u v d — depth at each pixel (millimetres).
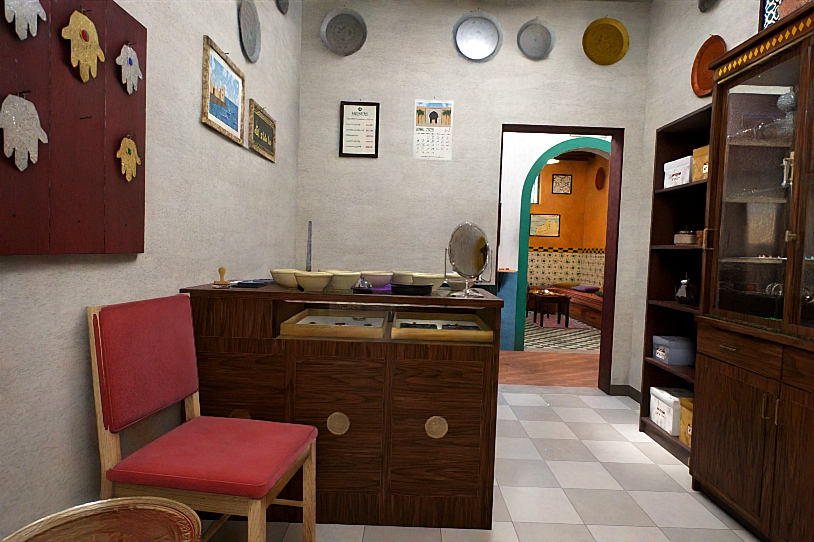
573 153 8963
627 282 3758
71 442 1283
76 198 1235
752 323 1960
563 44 3678
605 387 3845
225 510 1279
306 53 3683
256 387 1875
